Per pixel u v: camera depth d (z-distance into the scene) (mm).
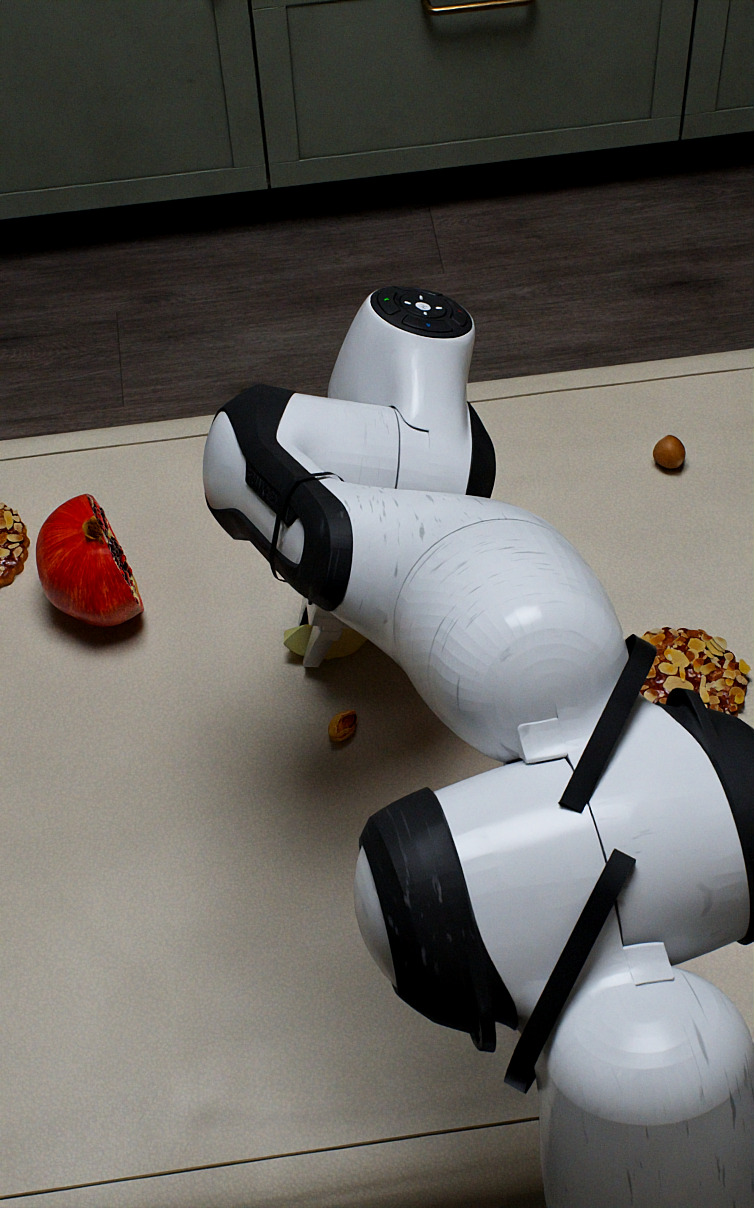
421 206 2847
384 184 2829
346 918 1330
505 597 889
